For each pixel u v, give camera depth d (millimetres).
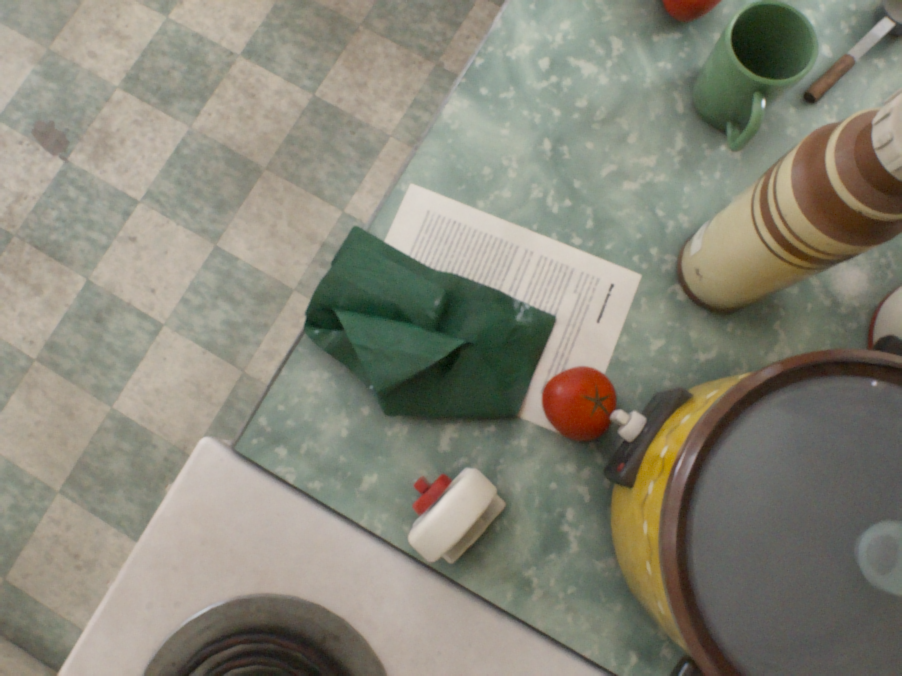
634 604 549
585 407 518
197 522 561
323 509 566
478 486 494
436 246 595
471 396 550
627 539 481
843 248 385
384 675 541
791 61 564
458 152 609
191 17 1624
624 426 507
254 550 558
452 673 544
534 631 554
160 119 1581
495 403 549
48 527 1432
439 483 503
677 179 607
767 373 396
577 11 633
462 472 556
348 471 564
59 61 1603
